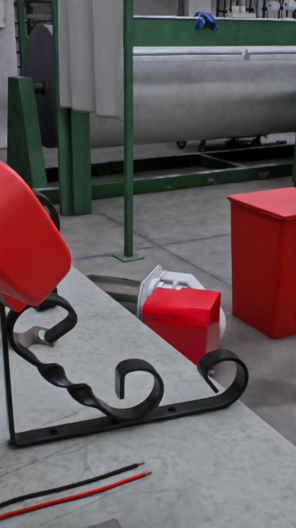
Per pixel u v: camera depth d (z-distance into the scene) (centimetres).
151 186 510.7
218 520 40.8
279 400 215.9
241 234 263.9
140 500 42.5
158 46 438.8
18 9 836.4
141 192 508.0
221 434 49.7
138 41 430.5
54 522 40.6
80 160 432.9
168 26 437.6
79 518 40.9
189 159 619.6
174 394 55.3
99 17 337.3
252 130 562.3
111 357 61.8
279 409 210.7
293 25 486.8
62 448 48.0
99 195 490.9
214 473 45.2
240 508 41.8
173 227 417.1
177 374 58.6
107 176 574.8
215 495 43.0
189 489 43.6
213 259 355.8
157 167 605.2
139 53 426.0
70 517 41.0
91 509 41.7
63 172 434.0
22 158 486.7
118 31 333.6
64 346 64.0
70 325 45.8
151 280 235.9
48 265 33.7
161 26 435.1
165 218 438.3
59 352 62.8
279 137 810.5
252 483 44.2
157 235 399.8
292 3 980.6
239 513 41.4
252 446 48.2
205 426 50.7
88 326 68.5
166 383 57.1
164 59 433.6
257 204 252.2
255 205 250.7
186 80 490.2
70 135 426.3
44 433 49.0
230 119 531.4
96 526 38.4
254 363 240.8
